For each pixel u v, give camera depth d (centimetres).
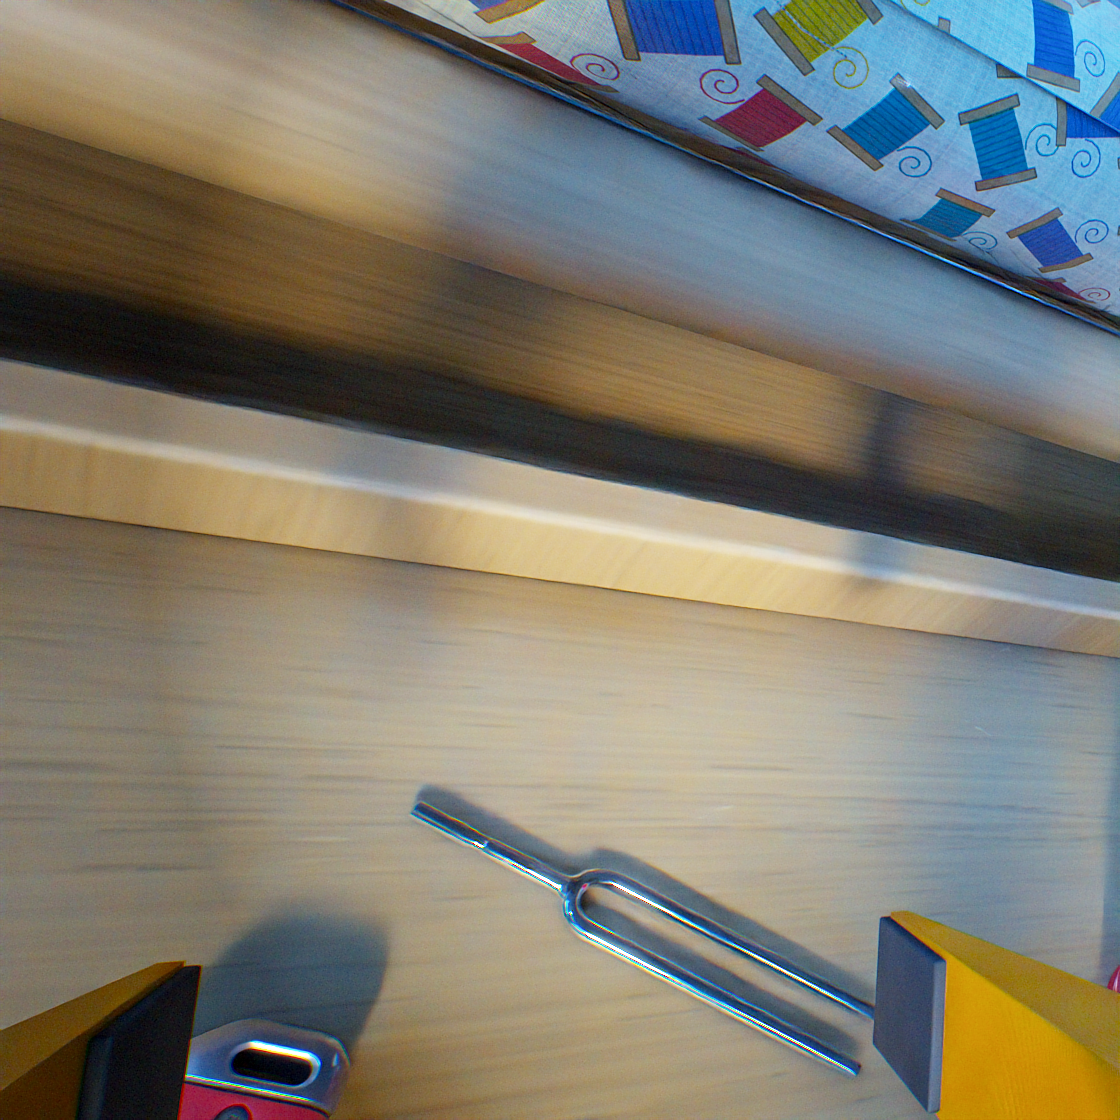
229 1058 18.4
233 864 21.4
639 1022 24.6
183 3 18.8
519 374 32.8
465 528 26.5
